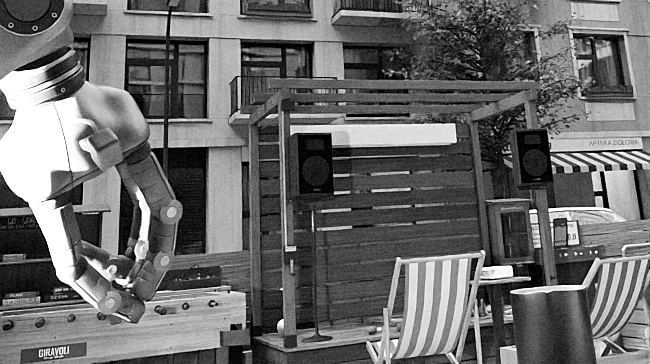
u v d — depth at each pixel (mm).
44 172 591
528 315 876
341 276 7436
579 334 865
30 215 6263
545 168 6988
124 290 6290
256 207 7271
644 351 1139
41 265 6543
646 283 5342
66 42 607
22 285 6446
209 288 6482
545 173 6972
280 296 7160
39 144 600
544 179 6953
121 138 628
